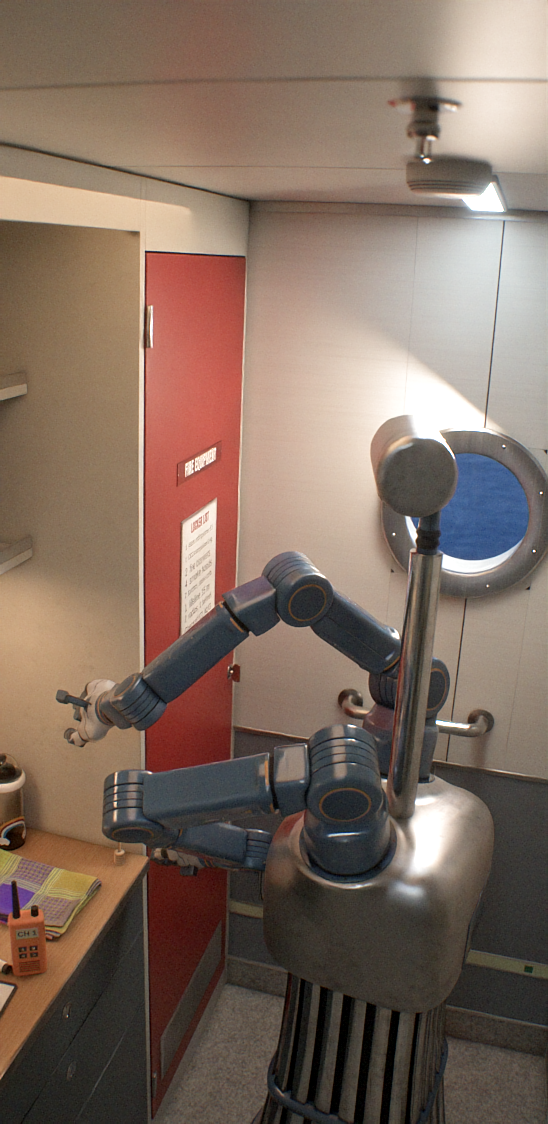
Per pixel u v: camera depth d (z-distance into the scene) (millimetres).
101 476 1569
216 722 2165
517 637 2044
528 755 2116
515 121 757
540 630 2024
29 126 904
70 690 1716
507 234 1813
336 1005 1494
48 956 1493
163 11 466
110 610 1640
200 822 1347
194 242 1659
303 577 1382
